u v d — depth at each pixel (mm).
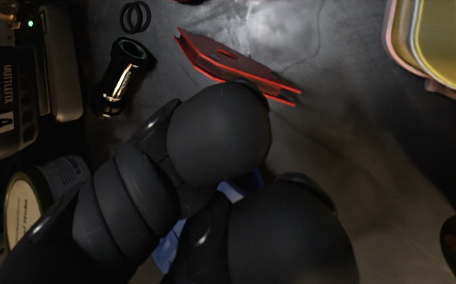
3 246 350
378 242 156
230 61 176
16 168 400
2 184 377
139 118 290
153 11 296
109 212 51
